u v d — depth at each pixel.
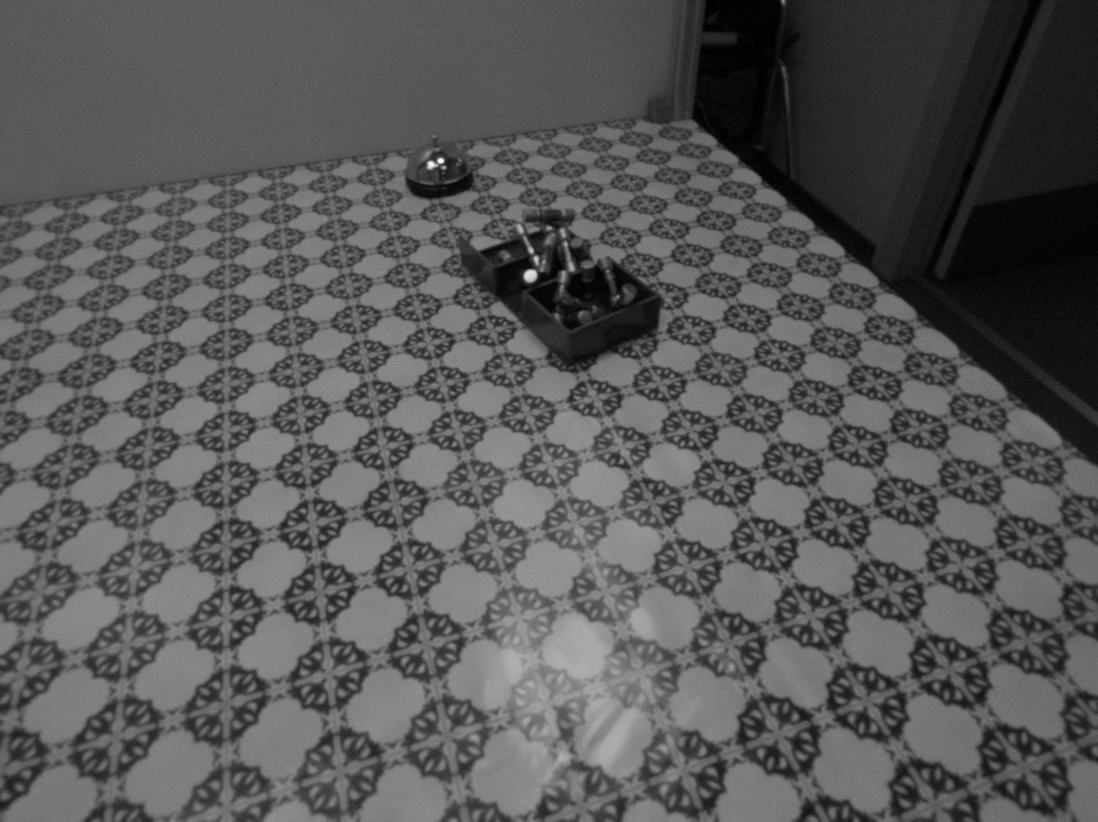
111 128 0.859
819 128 2.443
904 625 0.470
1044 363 1.996
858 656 0.454
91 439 0.589
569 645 0.459
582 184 0.919
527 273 0.678
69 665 0.447
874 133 2.209
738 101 2.862
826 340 0.688
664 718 0.426
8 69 0.790
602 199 0.890
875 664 0.451
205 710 0.427
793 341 0.687
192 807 0.388
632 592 0.488
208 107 0.879
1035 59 1.840
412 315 0.715
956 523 0.531
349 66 0.902
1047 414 1.847
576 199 0.890
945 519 0.534
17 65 0.790
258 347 0.677
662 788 0.397
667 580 0.495
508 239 0.821
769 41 2.385
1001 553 0.512
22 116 0.822
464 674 0.445
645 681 0.442
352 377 0.647
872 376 0.651
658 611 0.477
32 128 0.832
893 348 0.680
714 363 0.663
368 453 0.579
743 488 0.555
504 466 0.570
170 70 0.841
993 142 1.995
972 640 0.463
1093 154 2.145
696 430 0.600
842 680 0.443
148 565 0.501
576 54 0.985
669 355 0.671
